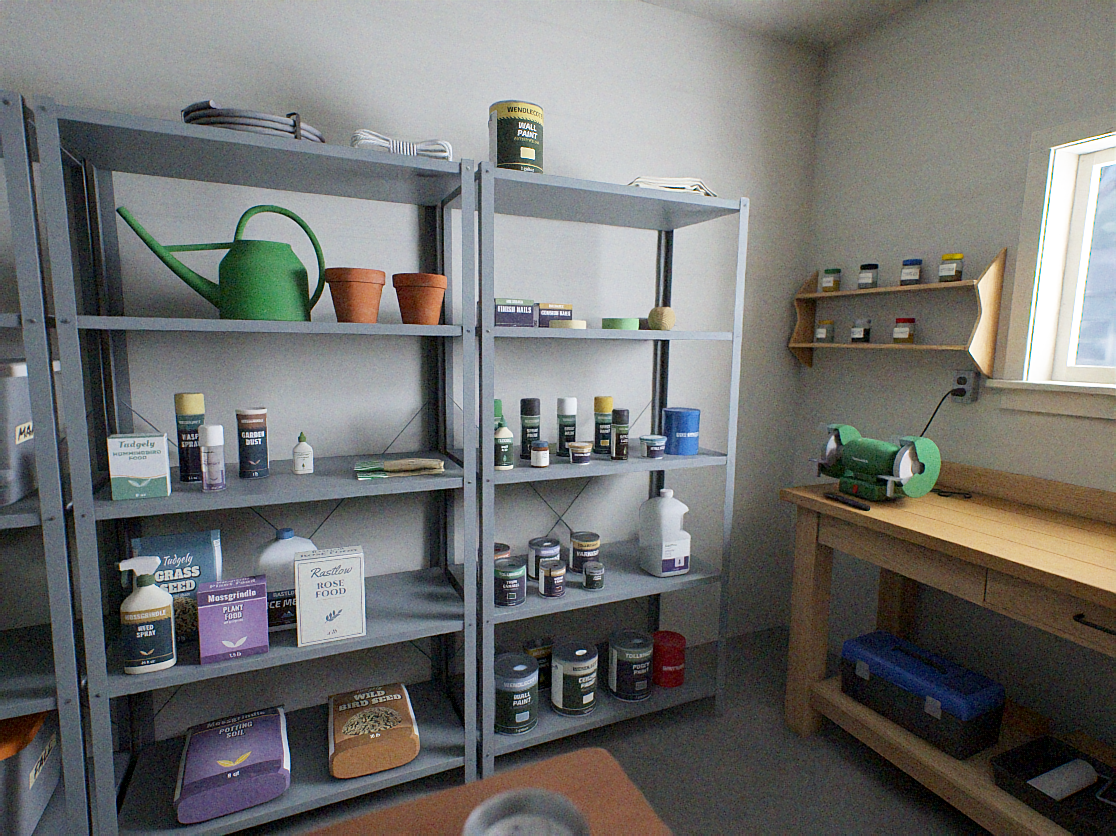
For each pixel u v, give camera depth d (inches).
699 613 109.18
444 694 85.20
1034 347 77.83
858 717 76.96
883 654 77.78
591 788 34.05
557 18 85.21
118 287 67.97
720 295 102.48
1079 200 76.70
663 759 79.82
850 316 101.66
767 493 112.36
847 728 78.67
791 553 115.70
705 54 95.57
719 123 98.19
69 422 53.05
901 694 74.25
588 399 94.60
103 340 68.55
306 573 63.61
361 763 68.85
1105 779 65.21
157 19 67.11
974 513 73.50
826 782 76.37
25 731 57.30
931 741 71.57
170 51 67.89
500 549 80.69
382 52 76.59
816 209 107.18
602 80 89.06
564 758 36.42
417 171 63.72
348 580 65.42
